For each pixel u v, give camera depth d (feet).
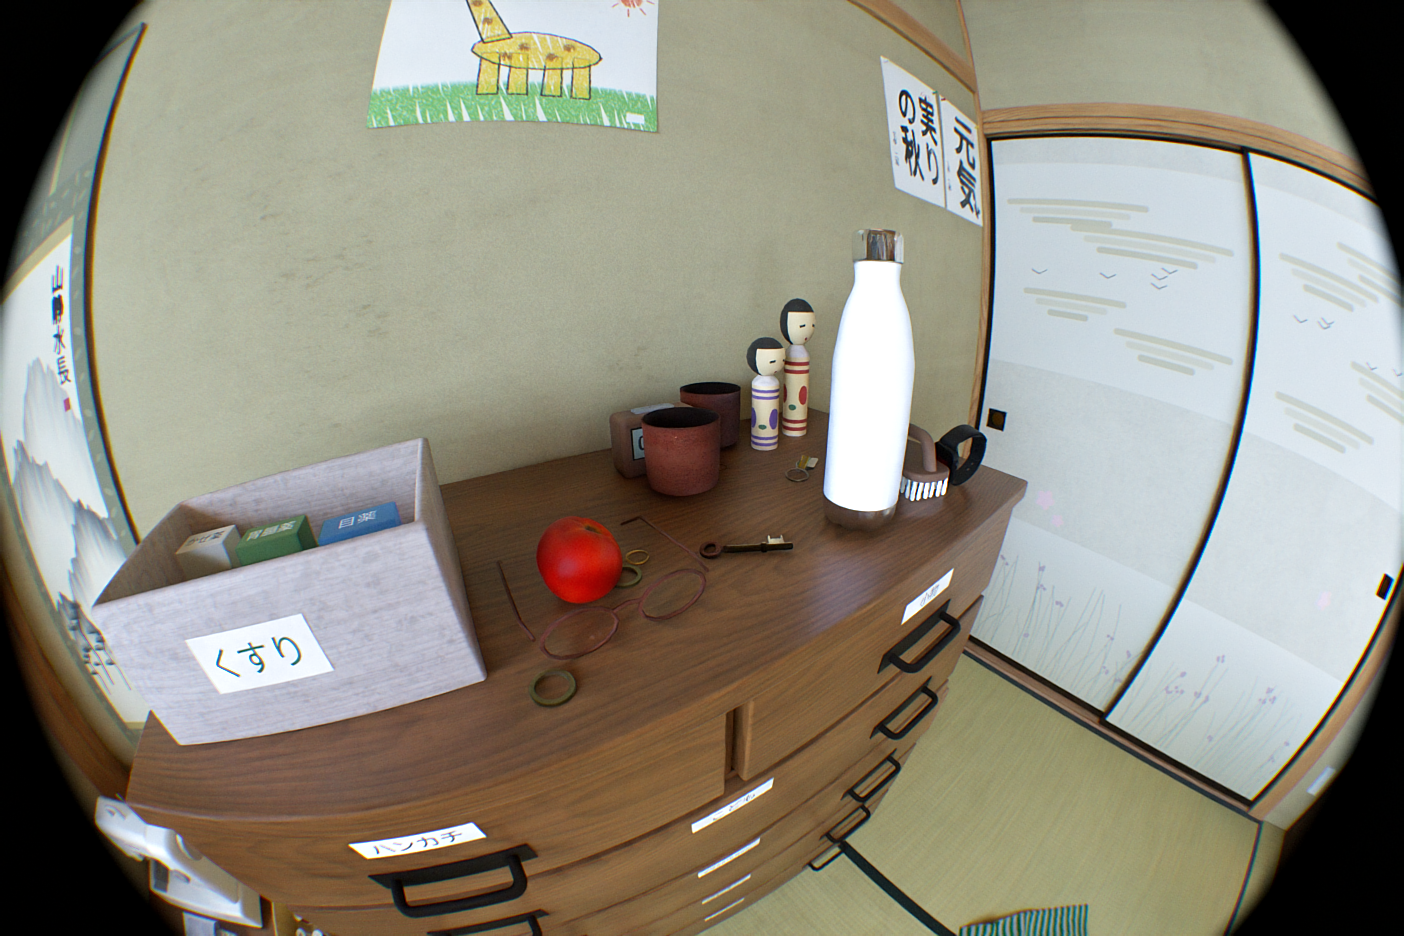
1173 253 1.856
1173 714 1.935
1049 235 2.867
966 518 1.232
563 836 0.637
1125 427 2.640
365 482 0.916
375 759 0.478
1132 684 2.457
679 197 1.785
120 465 0.634
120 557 0.627
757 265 2.114
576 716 0.647
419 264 1.317
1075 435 3.109
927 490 1.359
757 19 1.623
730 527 1.269
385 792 0.425
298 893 0.289
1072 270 2.778
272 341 1.059
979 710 3.492
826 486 1.237
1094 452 2.954
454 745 0.550
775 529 1.249
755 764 0.915
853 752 1.329
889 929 1.621
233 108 0.593
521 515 1.348
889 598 0.953
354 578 0.521
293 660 0.461
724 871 1.206
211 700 0.341
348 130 0.966
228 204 0.764
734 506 1.393
